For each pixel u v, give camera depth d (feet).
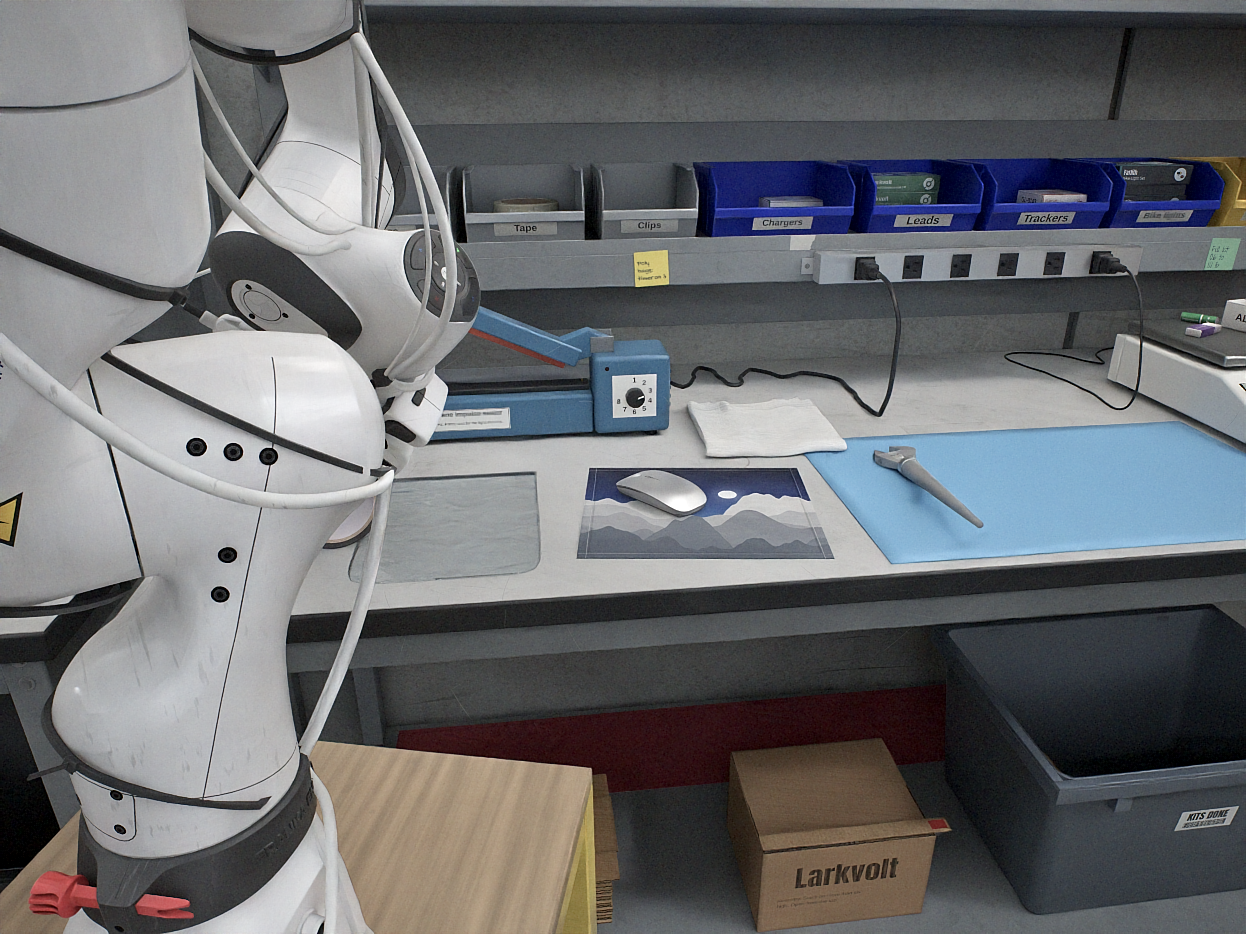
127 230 0.940
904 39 4.441
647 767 5.264
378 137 2.088
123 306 0.987
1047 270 4.242
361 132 1.701
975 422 4.073
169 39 0.893
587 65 4.311
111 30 0.819
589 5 3.446
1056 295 5.090
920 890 4.235
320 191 1.960
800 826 4.162
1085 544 2.950
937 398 4.397
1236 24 4.288
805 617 2.938
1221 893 4.393
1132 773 3.823
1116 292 5.129
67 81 0.811
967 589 2.845
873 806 4.272
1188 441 3.820
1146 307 5.192
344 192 2.001
